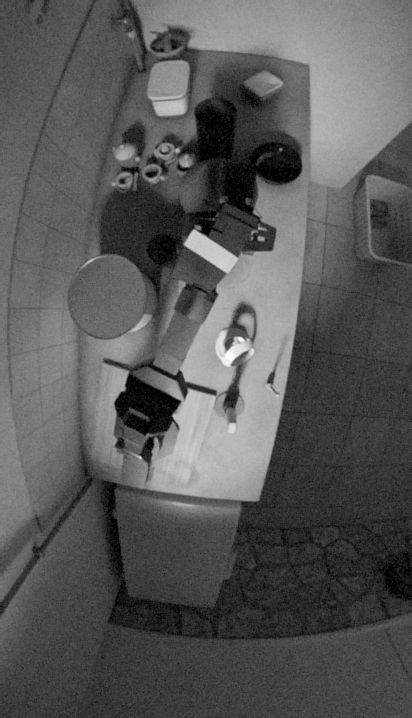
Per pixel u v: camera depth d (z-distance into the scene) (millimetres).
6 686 230
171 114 556
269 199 628
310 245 1477
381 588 1175
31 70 230
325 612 1069
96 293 525
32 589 429
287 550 1651
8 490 418
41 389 544
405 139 1248
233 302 688
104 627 877
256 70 522
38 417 535
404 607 976
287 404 1682
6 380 425
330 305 1549
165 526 907
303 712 517
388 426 1708
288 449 1749
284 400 1677
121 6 314
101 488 985
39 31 192
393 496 1849
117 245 661
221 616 1084
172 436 743
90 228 651
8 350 420
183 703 569
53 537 537
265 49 482
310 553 1599
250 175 311
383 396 1661
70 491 695
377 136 782
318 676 683
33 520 496
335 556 1559
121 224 649
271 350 712
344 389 1656
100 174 612
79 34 268
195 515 890
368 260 1405
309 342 1599
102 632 841
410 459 1770
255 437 764
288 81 529
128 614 1005
